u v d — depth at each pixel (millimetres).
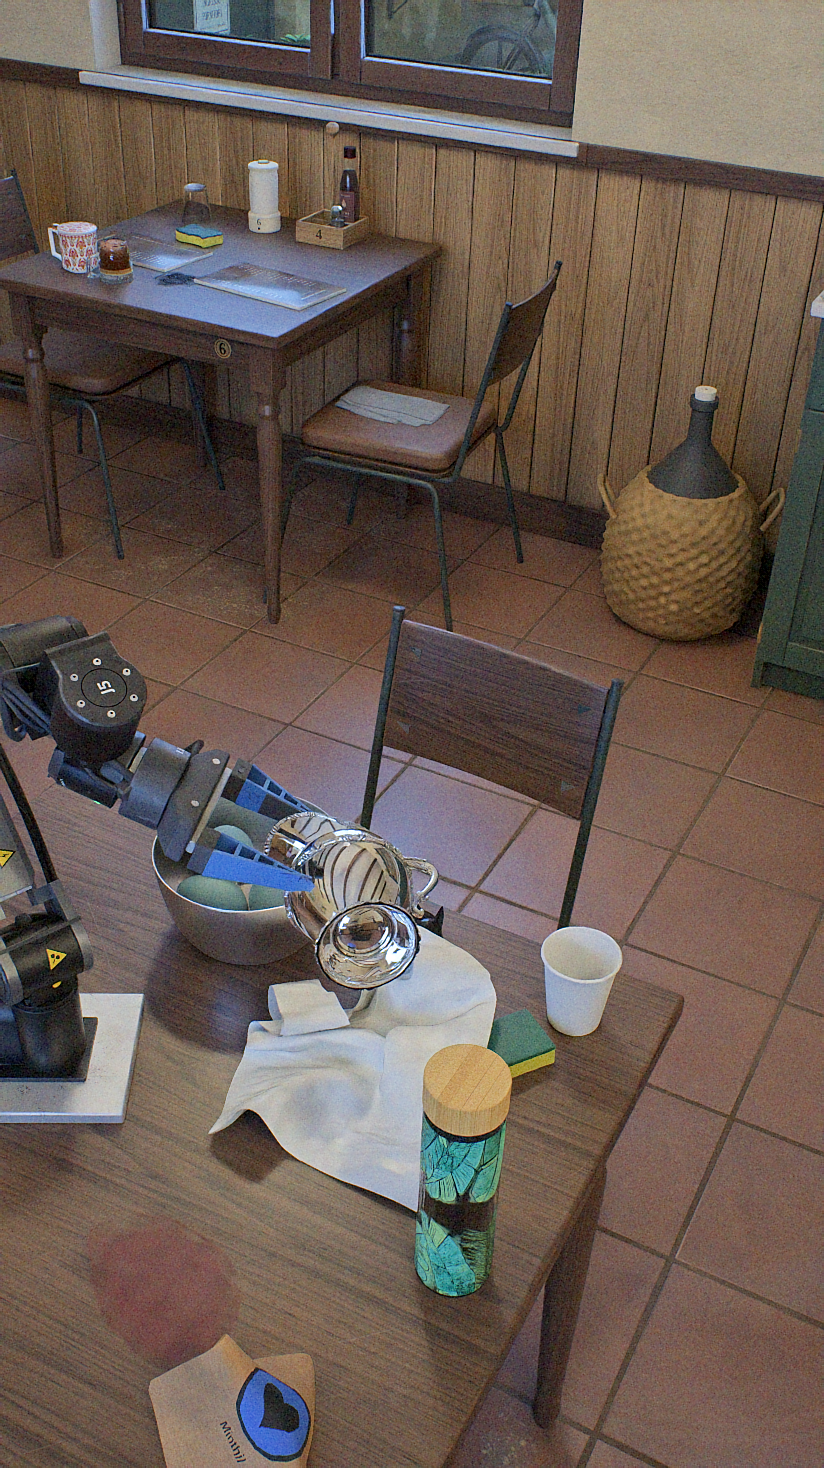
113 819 1723
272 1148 1332
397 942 1018
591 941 1460
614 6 3256
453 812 2979
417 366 3951
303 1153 1324
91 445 4432
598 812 2993
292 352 3268
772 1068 2430
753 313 3451
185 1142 1334
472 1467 1858
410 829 2929
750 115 3235
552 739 1941
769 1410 1932
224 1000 1484
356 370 4050
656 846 2909
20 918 1338
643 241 3489
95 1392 1133
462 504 4087
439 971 1429
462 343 3853
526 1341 2005
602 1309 2049
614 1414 1921
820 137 3190
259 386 3221
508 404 3878
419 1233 1189
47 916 1376
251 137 3844
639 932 2696
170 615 3603
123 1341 1169
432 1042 1393
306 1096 1351
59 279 3371
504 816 2973
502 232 3645
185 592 3700
